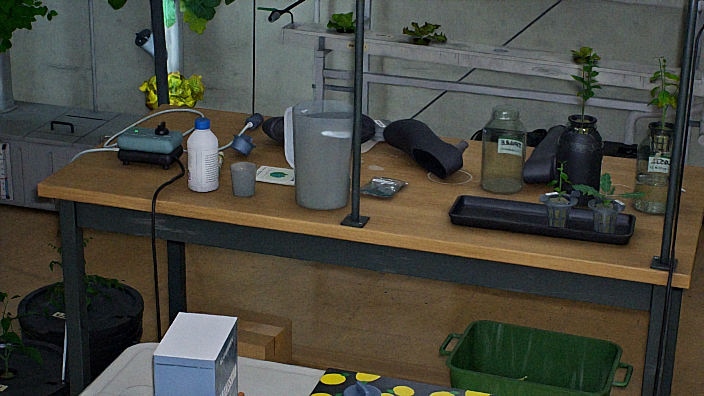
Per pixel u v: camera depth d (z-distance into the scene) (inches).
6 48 180.30
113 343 130.69
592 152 103.11
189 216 103.79
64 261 110.31
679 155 91.33
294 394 80.97
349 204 104.25
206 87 204.02
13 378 120.22
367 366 125.87
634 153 180.94
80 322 112.00
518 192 107.48
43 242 175.94
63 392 118.64
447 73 191.42
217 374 69.86
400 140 114.22
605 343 118.64
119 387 81.34
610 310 160.10
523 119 190.21
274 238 103.85
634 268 94.02
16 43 211.78
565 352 120.10
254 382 82.26
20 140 182.46
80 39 207.98
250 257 172.72
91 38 189.02
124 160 111.20
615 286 96.49
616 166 113.82
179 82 178.36
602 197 97.40
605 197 97.68
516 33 186.37
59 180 107.94
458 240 97.91
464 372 112.96
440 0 188.15
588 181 103.92
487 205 103.58
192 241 106.23
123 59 206.83
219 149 115.36
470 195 103.96
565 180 104.26
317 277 167.32
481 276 99.50
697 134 183.27
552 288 98.06
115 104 209.93
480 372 123.03
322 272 168.77
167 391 70.11
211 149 105.00
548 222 100.02
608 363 118.80
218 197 105.09
